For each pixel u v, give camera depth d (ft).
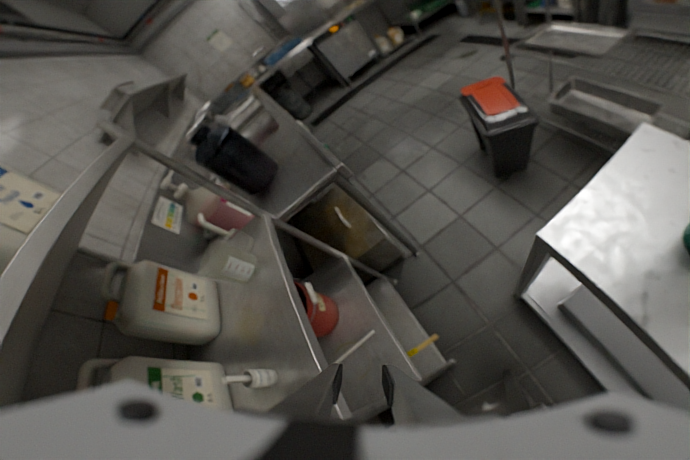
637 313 0.699
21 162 1.431
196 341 1.658
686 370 0.448
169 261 2.432
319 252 4.204
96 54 3.965
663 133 0.844
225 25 7.515
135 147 1.288
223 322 1.740
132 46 6.515
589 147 3.162
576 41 2.086
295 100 9.481
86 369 0.858
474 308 3.367
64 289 1.297
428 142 5.534
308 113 10.168
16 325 0.330
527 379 2.408
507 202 3.805
